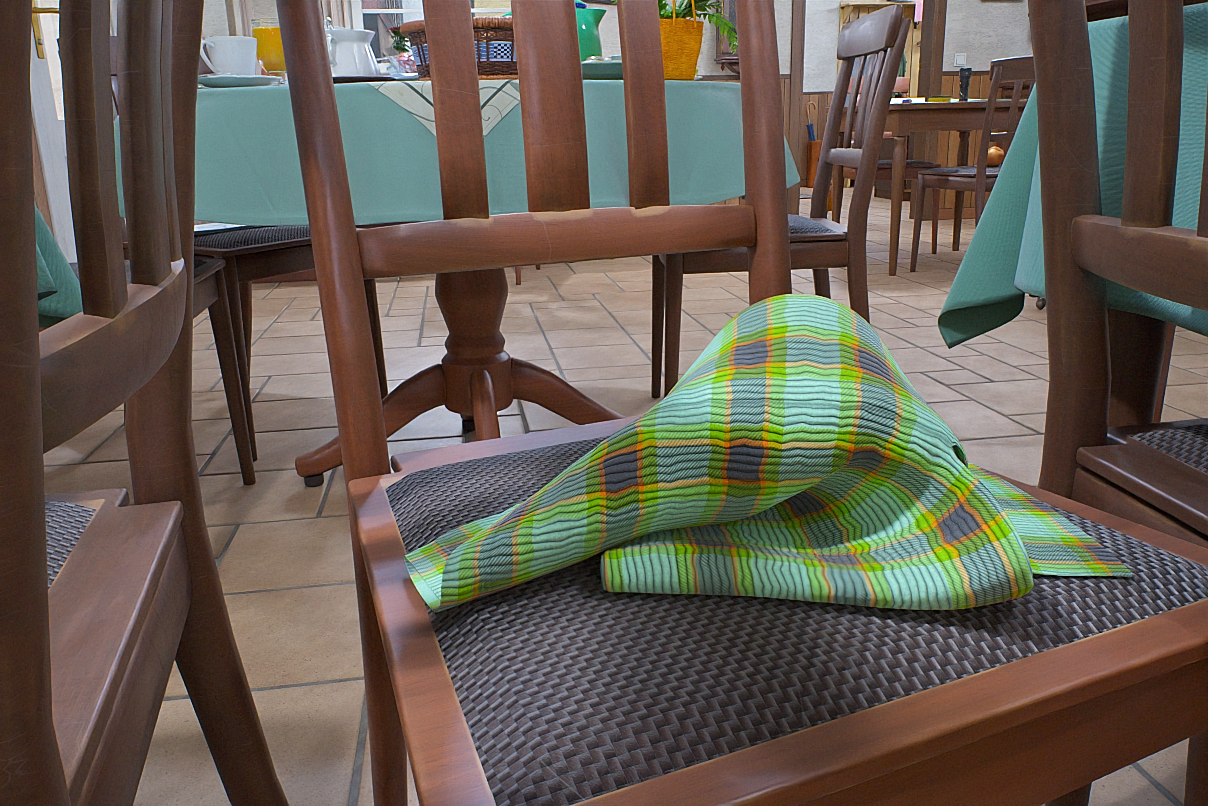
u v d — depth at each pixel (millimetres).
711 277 4330
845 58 2174
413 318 3553
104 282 344
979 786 394
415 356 2954
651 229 740
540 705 363
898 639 401
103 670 414
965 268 813
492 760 346
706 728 355
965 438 2074
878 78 1952
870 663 389
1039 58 610
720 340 489
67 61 323
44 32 3467
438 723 371
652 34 722
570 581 450
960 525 421
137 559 522
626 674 378
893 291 3863
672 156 1499
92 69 327
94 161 334
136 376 376
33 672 286
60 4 319
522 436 714
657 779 336
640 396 2456
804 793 336
